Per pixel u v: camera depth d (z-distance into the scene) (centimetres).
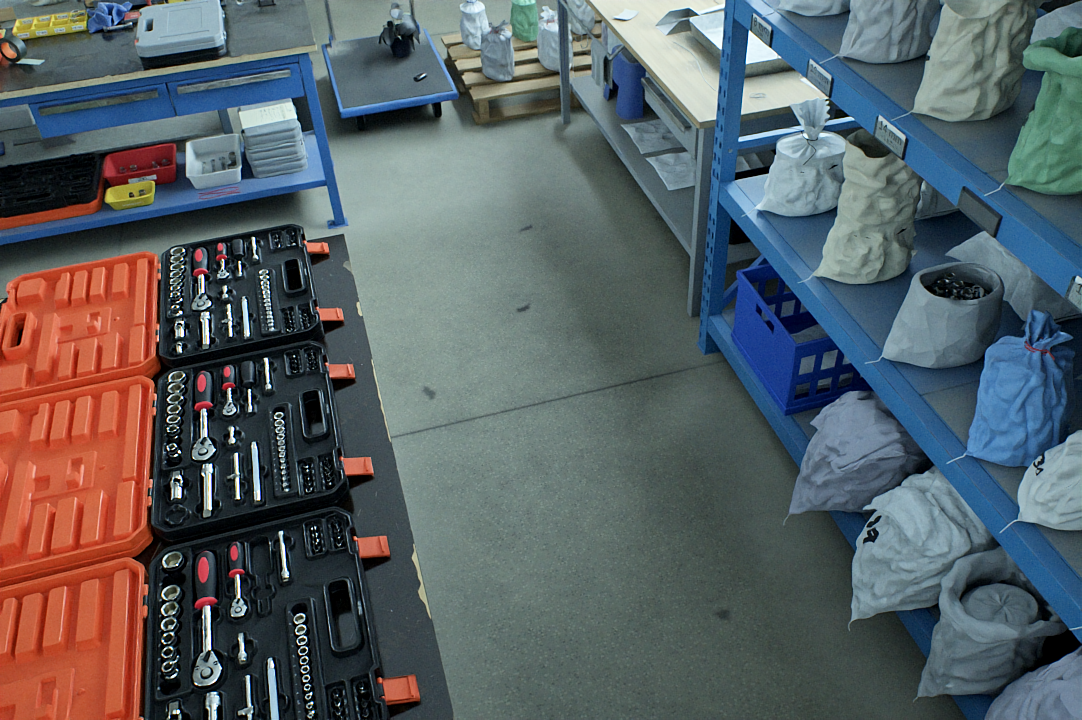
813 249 241.7
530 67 452.6
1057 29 186.9
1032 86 189.3
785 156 243.8
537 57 461.2
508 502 266.2
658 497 265.1
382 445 180.6
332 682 138.9
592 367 307.6
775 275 277.4
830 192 248.1
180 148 434.0
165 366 198.8
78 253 371.9
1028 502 171.8
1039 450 178.9
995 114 180.2
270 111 379.4
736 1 233.9
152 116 331.2
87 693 141.5
